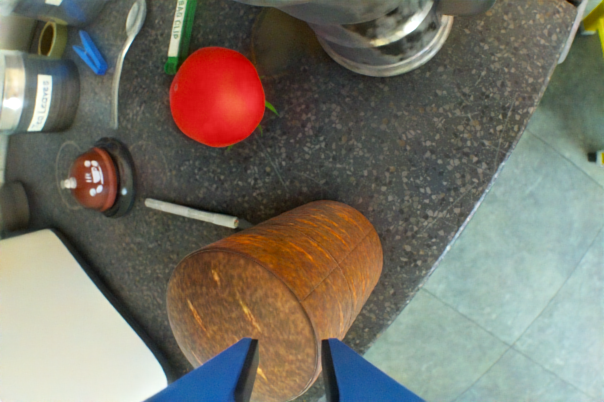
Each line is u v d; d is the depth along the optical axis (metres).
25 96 0.284
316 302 0.127
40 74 0.298
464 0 0.141
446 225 0.205
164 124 0.293
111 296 0.341
